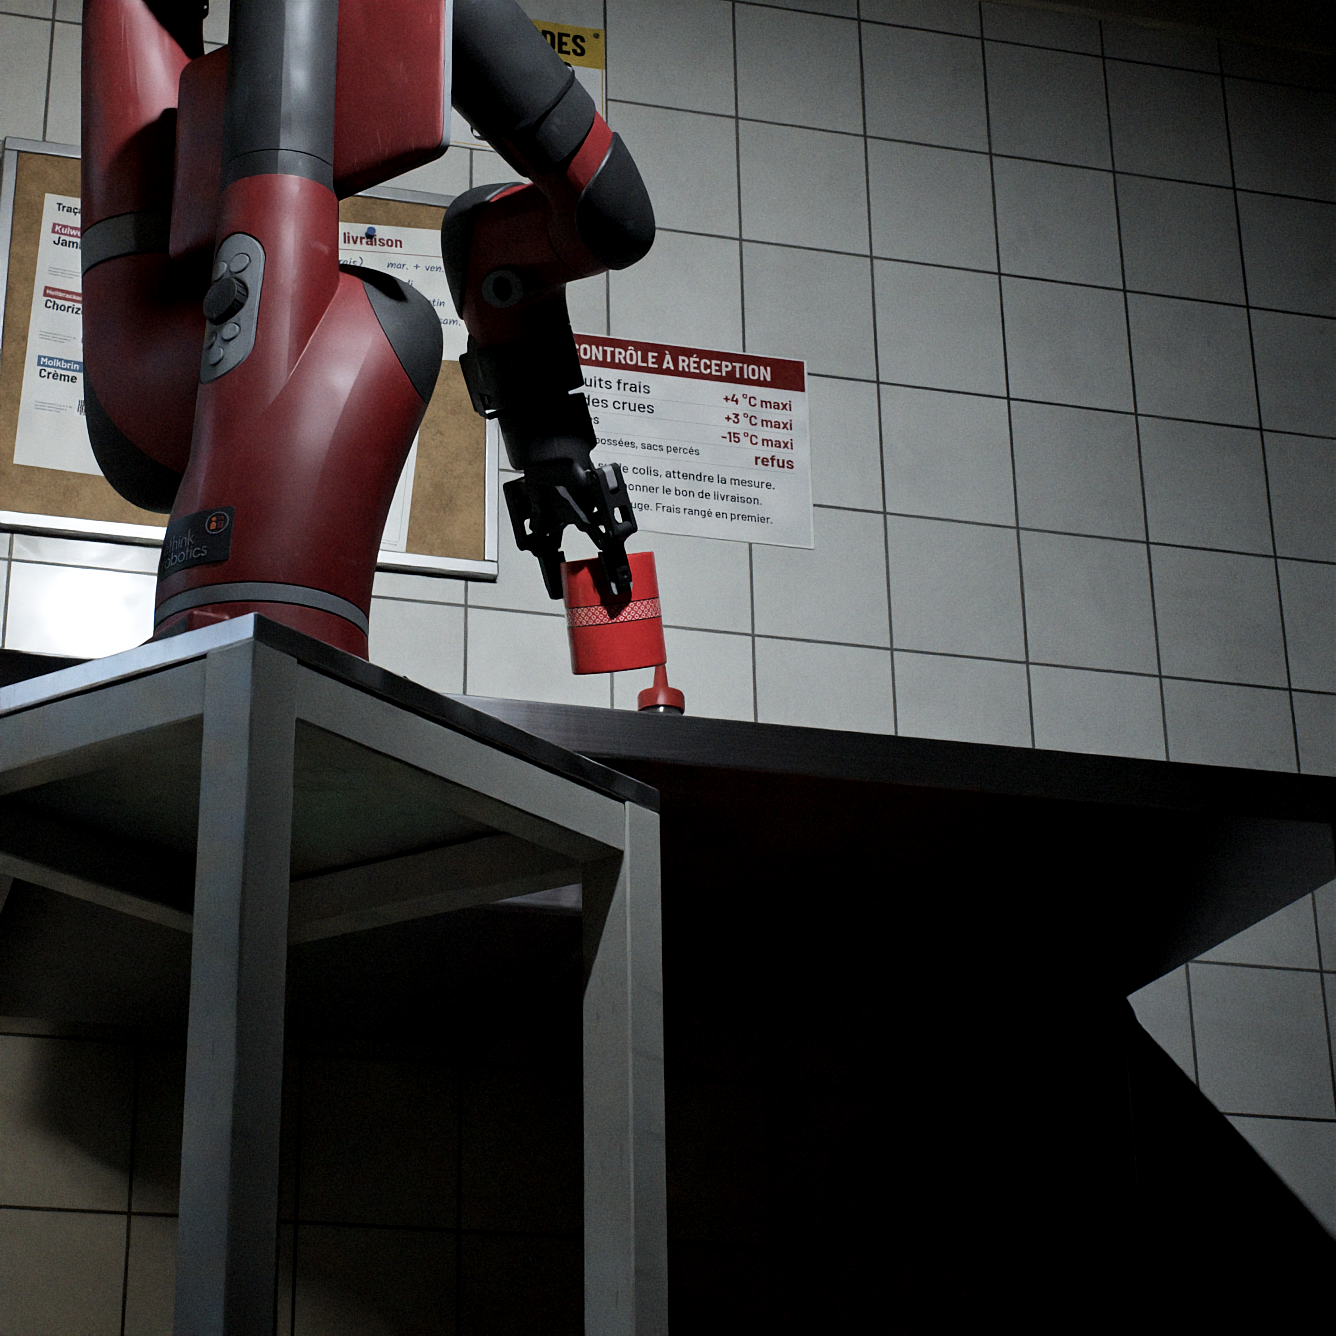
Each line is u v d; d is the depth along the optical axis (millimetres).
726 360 3162
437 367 2000
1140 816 2395
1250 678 3170
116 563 2896
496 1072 2786
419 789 1742
